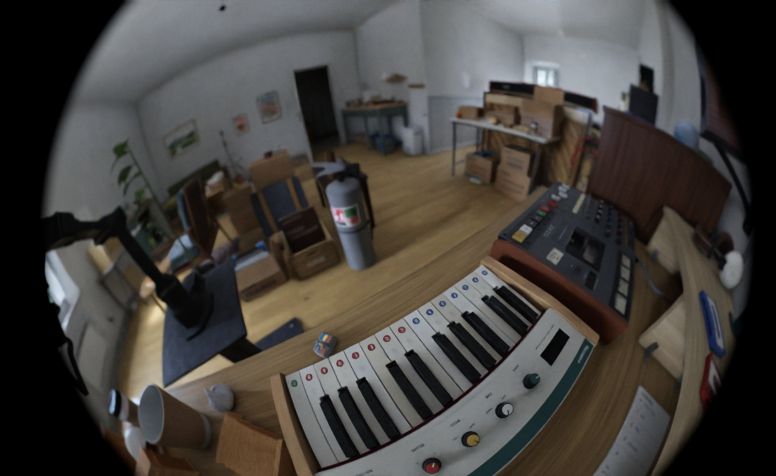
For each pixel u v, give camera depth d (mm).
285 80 3114
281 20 1818
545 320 211
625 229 307
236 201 1511
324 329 306
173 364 273
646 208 305
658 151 208
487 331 224
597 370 167
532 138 1397
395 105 3001
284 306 1180
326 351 260
